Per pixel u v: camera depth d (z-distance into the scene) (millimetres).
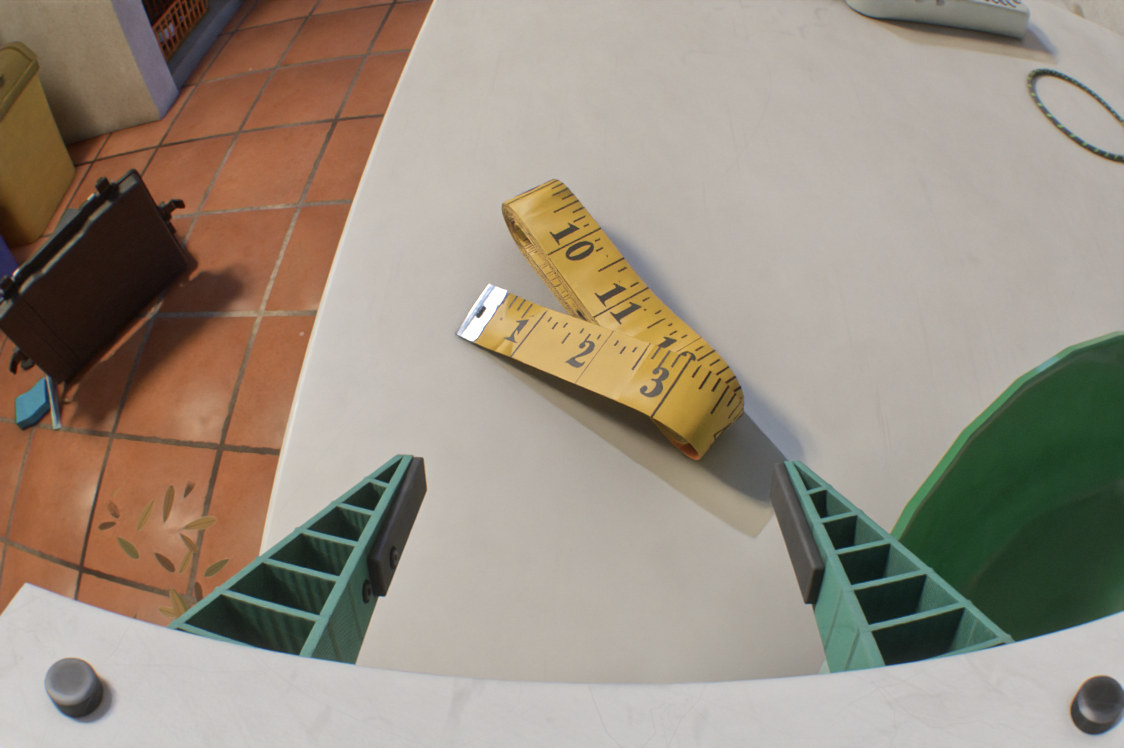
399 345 233
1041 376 129
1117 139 283
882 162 267
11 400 1109
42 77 1319
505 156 277
